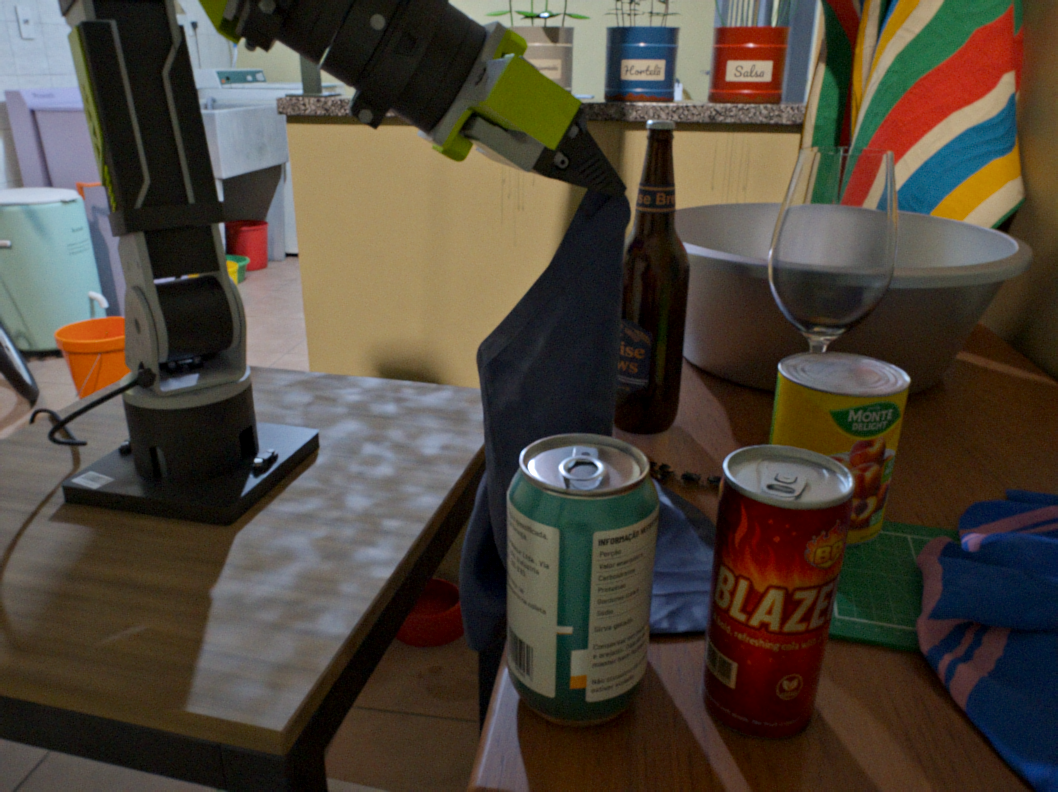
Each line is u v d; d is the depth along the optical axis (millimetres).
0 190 3307
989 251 810
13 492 636
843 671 411
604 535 330
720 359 773
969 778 349
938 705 389
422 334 1611
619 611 346
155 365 581
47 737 461
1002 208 913
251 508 617
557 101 319
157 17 557
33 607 503
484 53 366
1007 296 989
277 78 5079
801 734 372
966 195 917
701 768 353
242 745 420
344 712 488
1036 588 420
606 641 350
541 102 318
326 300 1615
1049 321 883
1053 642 421
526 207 1490
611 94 1417
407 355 1632
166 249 574
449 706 1468
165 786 1301
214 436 620
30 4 3402
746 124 1384
